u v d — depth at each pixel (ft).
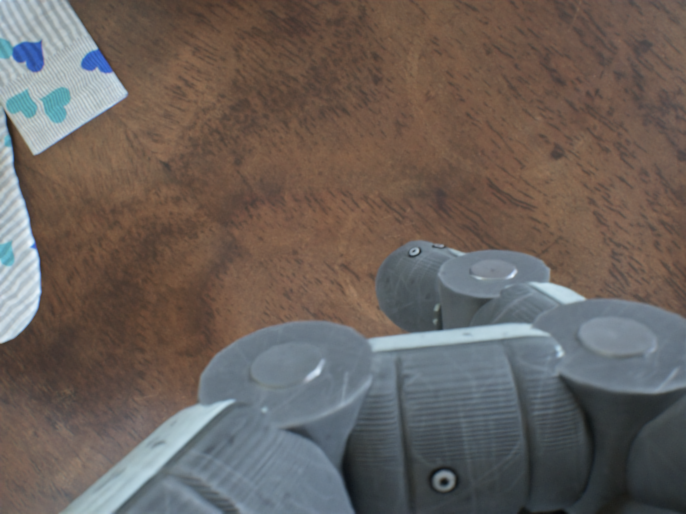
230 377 0.218
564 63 1.055
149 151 1.065
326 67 1.059
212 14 1.059
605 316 0.228
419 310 0.407
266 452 0.177
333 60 1.059
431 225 1.063
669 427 0.181
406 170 1.061
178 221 1.068
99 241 1.070
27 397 1.077
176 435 0.188
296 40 1.059
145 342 1.073
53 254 1.071
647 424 0.187
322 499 0.179
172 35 1.061
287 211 1.065
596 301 0.241
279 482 0.172
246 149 1.064
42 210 1.070
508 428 0.193
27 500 1.081
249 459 0.174
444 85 1.058
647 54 1.053
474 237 1.063
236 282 1.069
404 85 1.058
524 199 1.060
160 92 1.063
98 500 0.165
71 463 1.079
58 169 1.068
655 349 0.203
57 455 1.079
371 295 1.067
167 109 1.064
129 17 1.061
